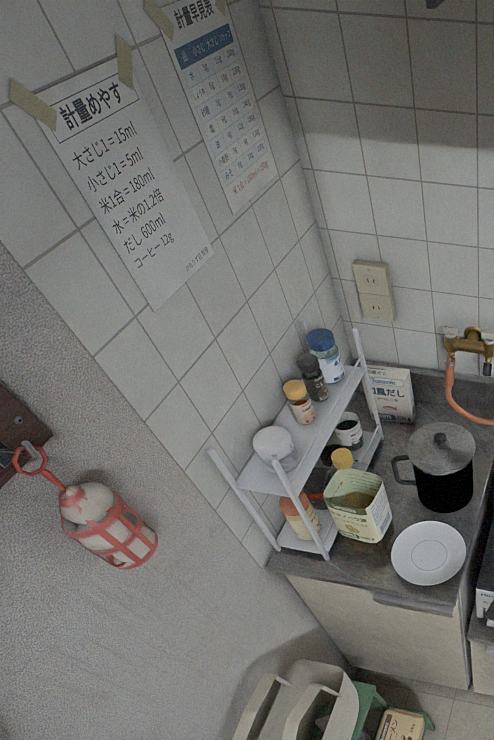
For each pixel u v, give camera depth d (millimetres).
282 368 912
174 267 631
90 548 538
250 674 991
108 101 512
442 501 1011
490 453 1150
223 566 844
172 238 620
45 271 482
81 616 589
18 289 463
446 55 702
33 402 494
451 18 669
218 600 846
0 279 448
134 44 531
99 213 524
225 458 797
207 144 649
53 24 453
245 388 816
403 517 1043
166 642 739
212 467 770
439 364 1162
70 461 543
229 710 939
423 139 792
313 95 773
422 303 1037
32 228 465
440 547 993
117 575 631
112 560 587
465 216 876
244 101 700
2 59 420
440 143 792
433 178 836
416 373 1173
